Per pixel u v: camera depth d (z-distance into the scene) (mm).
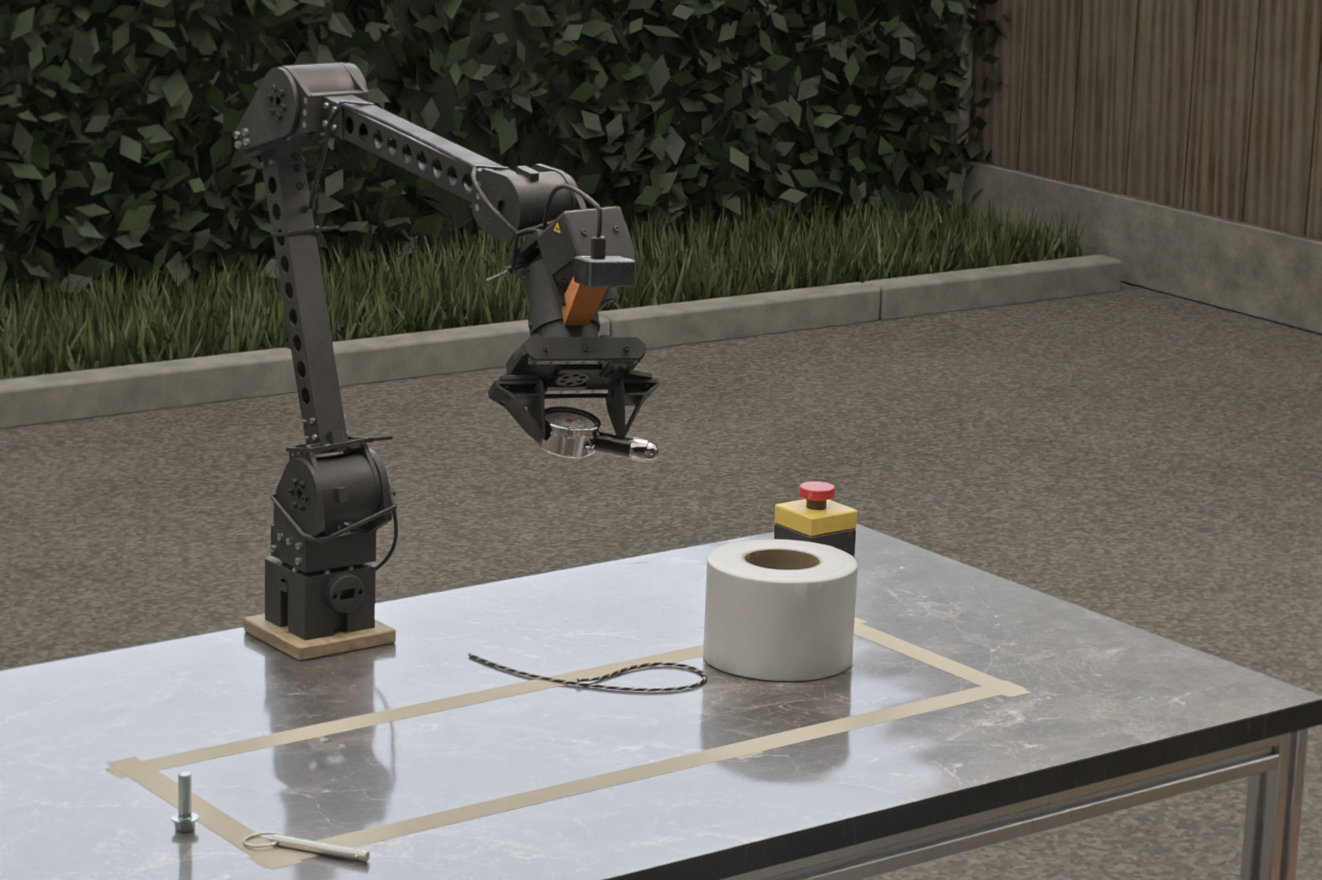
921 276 8905
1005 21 9678
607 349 2781
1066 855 4953
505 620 3359
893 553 3650
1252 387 8113
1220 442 7544
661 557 3605
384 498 3212
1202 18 8997
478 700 3107
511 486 6960
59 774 2875
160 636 5867
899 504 6917
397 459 7153
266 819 2784
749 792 2886
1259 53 8832
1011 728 3078
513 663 3221
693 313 8383
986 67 9781
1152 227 9248
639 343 2794
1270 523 6862
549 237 2786
